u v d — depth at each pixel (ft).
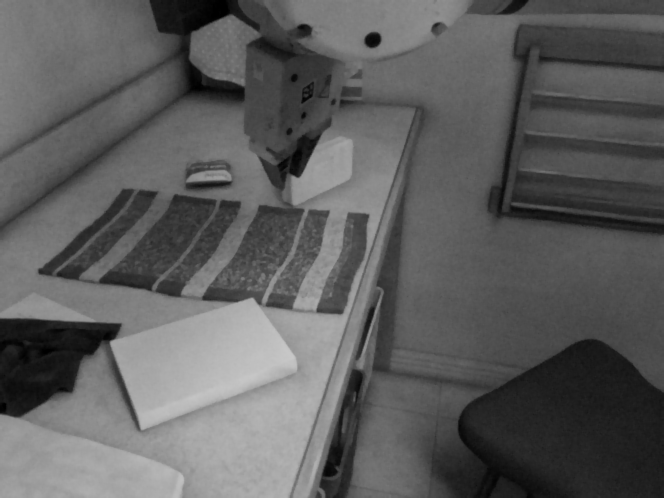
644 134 4.871
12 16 3.308
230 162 4.142
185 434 2.165
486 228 5.612
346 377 2.489
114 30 4.277
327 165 3.713
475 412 4.142
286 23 0.837
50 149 3.672
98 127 4.132
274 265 3.062
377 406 6.274
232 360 2.369
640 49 4.512
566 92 4.842
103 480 1.877
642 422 4.052
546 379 4.387
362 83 5.177
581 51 4.612
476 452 4.086
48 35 3.614
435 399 6.369
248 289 2.872
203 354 2.390
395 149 4.377
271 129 1.549
